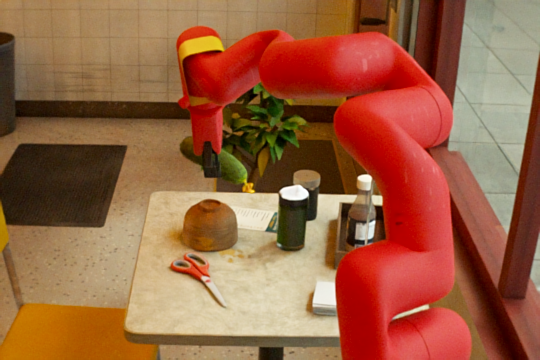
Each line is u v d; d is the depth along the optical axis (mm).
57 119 4472
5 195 3630
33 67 4365
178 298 1686
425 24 2669
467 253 2275
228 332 1591
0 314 2836
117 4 4241
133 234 3394
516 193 1895
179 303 1670
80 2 4225
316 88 1121
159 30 4314
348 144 1042
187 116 4533
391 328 1049
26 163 3944
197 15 4289
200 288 1723
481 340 1917
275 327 1613
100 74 4403
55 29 4281
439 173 1025
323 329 1613
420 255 1022
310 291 1732
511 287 1960
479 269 2155
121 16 4270
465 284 2137
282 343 1596
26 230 3376
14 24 4255
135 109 4501
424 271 1019
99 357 1905
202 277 1745
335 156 4172
